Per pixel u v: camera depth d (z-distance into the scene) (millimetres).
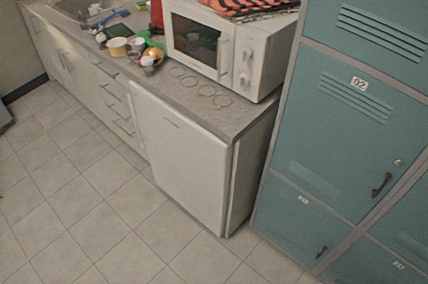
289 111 877
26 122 2184
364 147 749
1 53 2057
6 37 2022
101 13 1480
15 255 1454
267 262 1497
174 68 1113
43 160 1926
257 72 868
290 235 1330
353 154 792
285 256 1518
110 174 1864
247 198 1433
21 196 1721
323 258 1253
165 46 1227
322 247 1195
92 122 2184
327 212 1031
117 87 1398
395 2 483
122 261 1483
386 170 736
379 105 646
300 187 1062
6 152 1967
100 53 1203
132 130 1616
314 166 941
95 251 1512
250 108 964
